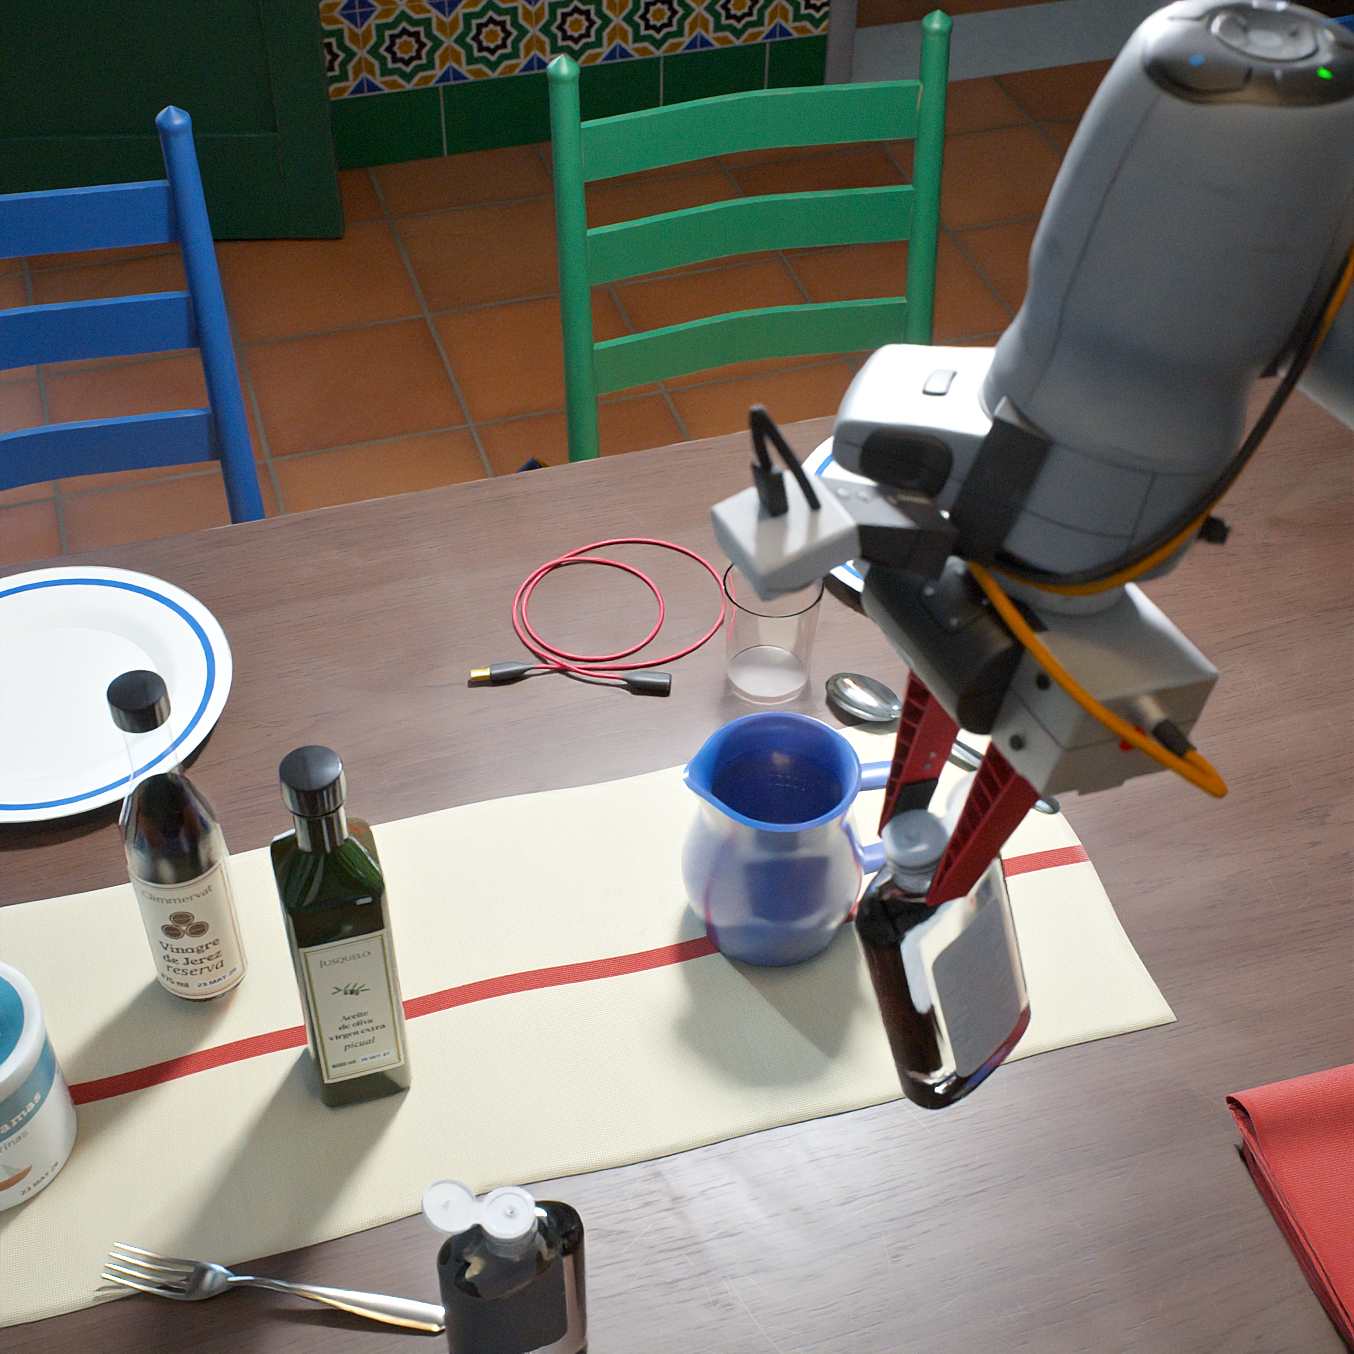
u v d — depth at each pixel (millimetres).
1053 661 653
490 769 1369
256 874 1296
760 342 1985
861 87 1836
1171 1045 1210
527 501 1582
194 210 1700
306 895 1034
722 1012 1223
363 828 1066
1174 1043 1212
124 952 1249
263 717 1402
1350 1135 1136
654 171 3418
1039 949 1262
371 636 1465
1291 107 561
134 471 2794
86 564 1518
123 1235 1105
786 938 1207
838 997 1232
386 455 2830
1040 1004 1230
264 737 1388
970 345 3052
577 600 1497
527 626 1470
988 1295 1088
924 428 653
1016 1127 1166
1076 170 603
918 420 657
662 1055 1199
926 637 688
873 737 1396
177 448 1848
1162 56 577
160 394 2928
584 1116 1166
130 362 2985
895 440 658
